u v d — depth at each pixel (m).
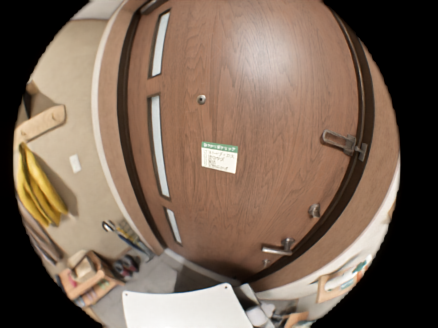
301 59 0.128
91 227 0.513
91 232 0.500
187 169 0.404
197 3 0.131
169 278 0.692
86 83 0.348
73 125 0.366
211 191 0.387
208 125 0.309
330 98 0.126
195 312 0.133
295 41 0.109
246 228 0.375
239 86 0.233
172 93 0.324
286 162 0.241
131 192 0.616
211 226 0.465
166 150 0.423
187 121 0.336
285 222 0.288
